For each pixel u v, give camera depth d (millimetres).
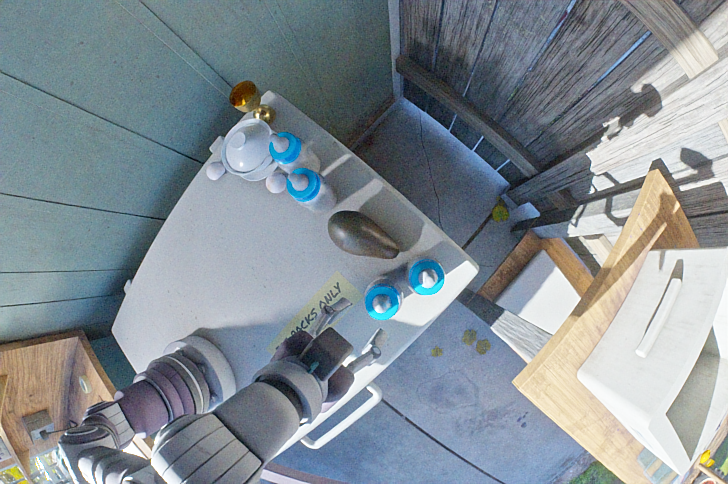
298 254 441
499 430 1128
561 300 891
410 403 1200
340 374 165
